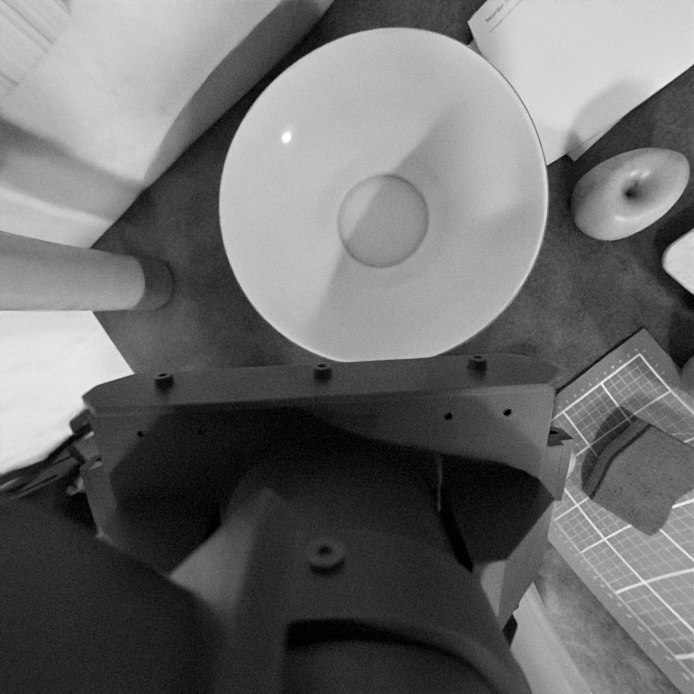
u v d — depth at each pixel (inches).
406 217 16.49
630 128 15.11
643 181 13.13
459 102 13.83
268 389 3.46
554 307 16.28
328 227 16.65
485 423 3.86
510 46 15.08
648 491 15.40
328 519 2.77
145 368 19.55
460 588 2.38
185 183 18.14
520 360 3.90
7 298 11.04
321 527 2.70
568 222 15.80
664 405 15.92
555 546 17.30
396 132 15.33
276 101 13.90
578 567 17.24
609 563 17.02
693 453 15.01
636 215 13.07
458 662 2.07
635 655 17.44
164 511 3.82
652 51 14.66
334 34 16.35
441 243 15.94
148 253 18.83
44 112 13.12
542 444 3.98
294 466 3.46
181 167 18.08
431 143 15.15
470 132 14.26
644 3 14.60
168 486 3.90
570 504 16.98
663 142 15.04
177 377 3.83
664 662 17.20
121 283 15.00
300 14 15.73
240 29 14.55
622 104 14.84
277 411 3.70
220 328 18.68
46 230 16.71
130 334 19.47
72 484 52.50
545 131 15.26
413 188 16.30
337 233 16.75
